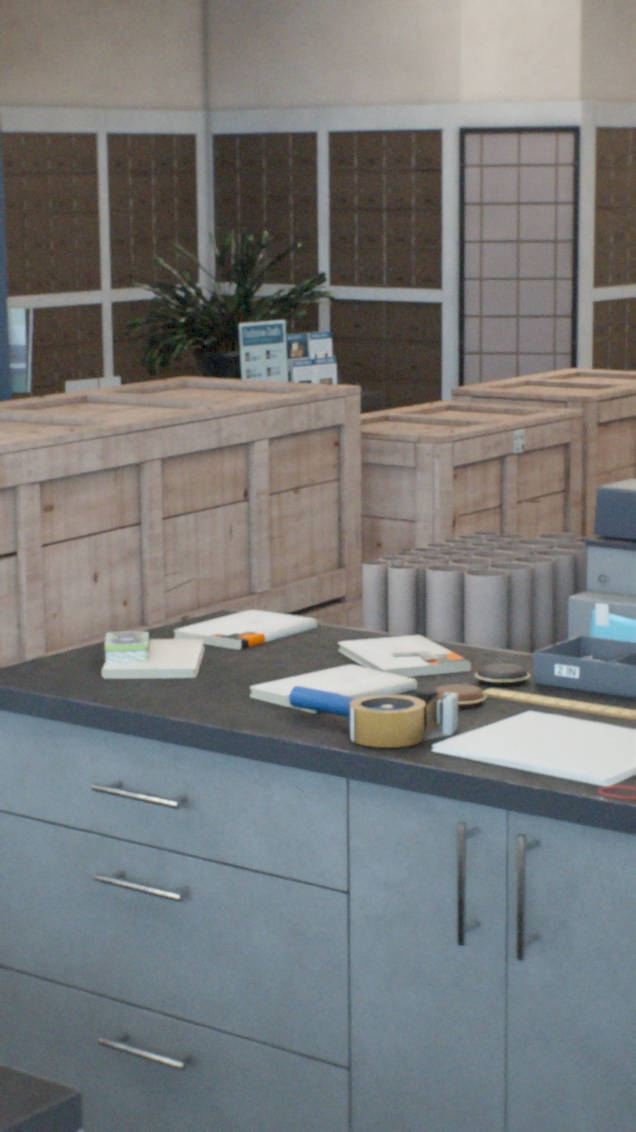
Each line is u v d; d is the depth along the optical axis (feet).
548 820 9.250
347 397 18.528
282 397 17.822
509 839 9.387
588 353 29.535
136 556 16.391
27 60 28.766
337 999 10.114
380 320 30.352
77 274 29.860
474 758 9.566
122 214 30.462
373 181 30.069
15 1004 11.464
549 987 9.378
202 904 10.541
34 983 11.350
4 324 18.279
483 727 10.009
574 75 28.745
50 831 11.106
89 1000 11.120
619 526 12.886
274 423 17.648
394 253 30.039
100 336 30.358
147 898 10.760
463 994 9.665
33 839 11.191
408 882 9.756
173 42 31.016
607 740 9.754
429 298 29.777
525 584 12.964
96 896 10.975
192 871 10.548
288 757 9.933
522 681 10.944
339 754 9.750
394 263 30.064
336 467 18.600
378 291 30.272
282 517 17.982
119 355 30.715
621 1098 9.241
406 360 30.188
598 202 29.371
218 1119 10.694
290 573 18.159
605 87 29.289
